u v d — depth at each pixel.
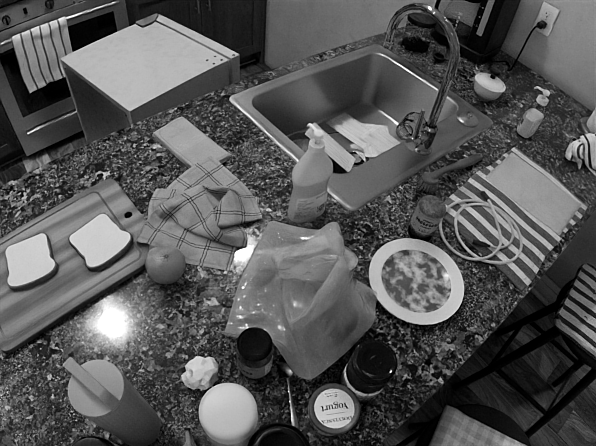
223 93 1.186
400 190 1.013
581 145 1.111
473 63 1.437
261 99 1.211
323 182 0.851
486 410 0.969
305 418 0.680
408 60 1.392
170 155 1.020
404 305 0.818
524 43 1.333
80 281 0.775
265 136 1.087
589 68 1.287
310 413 0.620
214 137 1.070
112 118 1.325
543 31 1.355
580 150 1.110
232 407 0.503
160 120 1.096
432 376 0.740
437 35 1.480
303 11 2.341
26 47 1.688
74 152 1.003
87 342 0.720
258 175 1.002
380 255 0.874
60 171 0.961
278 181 0.996
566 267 1.752
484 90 1.240
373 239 0.917
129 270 0.801
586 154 1.121
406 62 1.375
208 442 0.641
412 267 0.874
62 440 0.609
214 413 0.497
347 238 0.913
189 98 1.363
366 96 1.524
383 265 0.863
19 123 1.977
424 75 1.337
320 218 0.940
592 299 1.153
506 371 1.694
